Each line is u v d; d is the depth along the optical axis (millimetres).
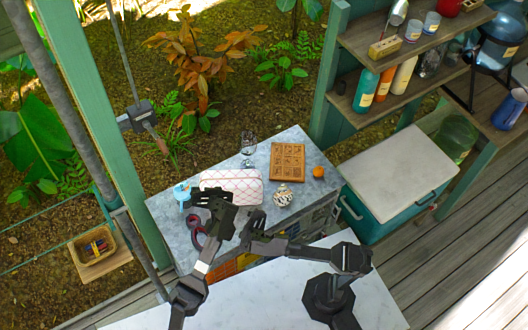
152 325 1604
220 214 1295
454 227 2711
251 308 1650
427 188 2096
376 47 1474
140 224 1996
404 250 2619
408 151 2225
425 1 1719
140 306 2400
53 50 884
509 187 2888
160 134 3173
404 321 1623
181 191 1712
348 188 2160
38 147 2761
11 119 2646
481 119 2090
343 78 1881
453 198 2501
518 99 1994
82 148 1169
